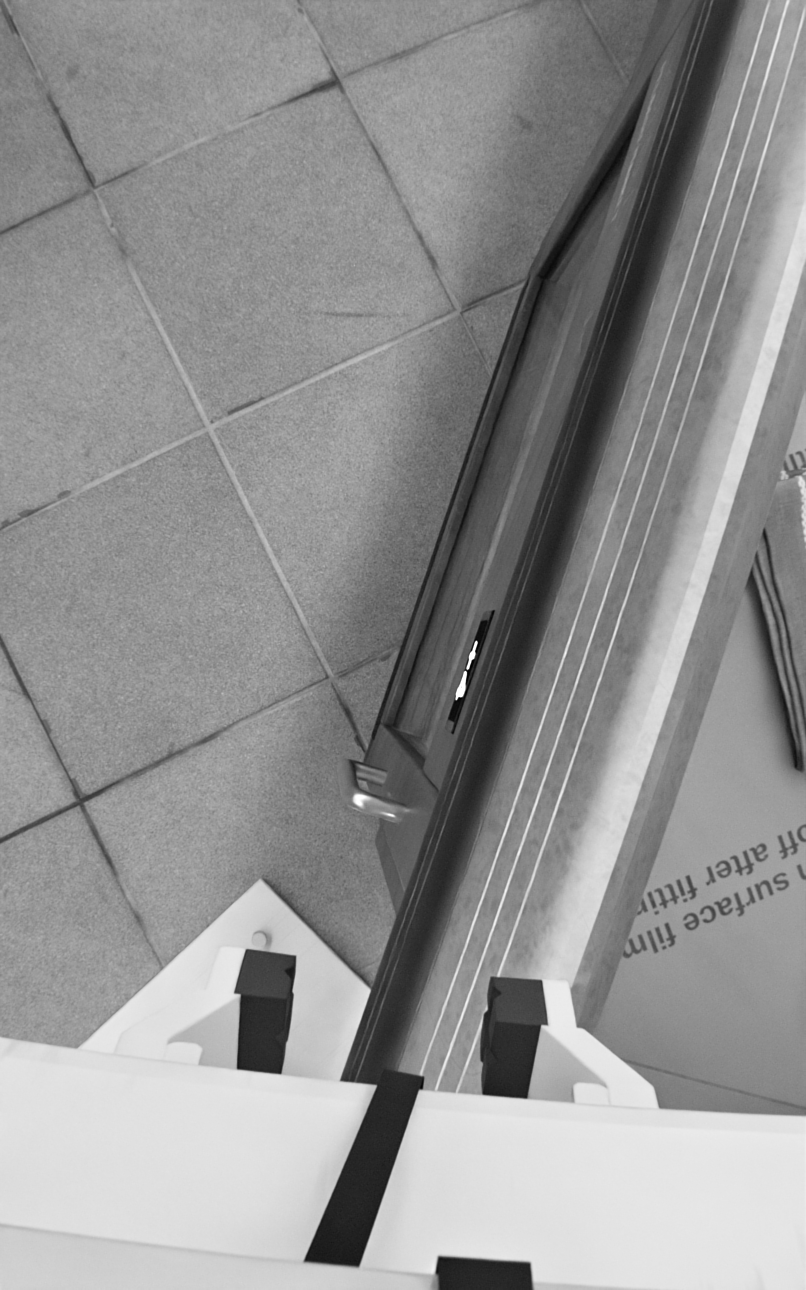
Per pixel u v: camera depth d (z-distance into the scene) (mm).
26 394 1373
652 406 492
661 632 447
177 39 1386
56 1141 150
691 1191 153
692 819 649
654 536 465
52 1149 149
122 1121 156
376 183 1403
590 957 445
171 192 1385
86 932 1379
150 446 1384
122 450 1382
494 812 503
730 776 650
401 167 1405
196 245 1388
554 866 456
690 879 649
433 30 1408
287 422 1396
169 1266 67
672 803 495
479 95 1412
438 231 1409
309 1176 150
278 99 1395
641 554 470
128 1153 150
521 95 1416
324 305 1399
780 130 468
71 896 1377
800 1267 141
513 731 510
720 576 450
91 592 1379
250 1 1392
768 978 652
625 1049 646
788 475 644
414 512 1407
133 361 1383
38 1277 65
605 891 443
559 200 1419
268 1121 159
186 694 1387
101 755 1380
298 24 1396
